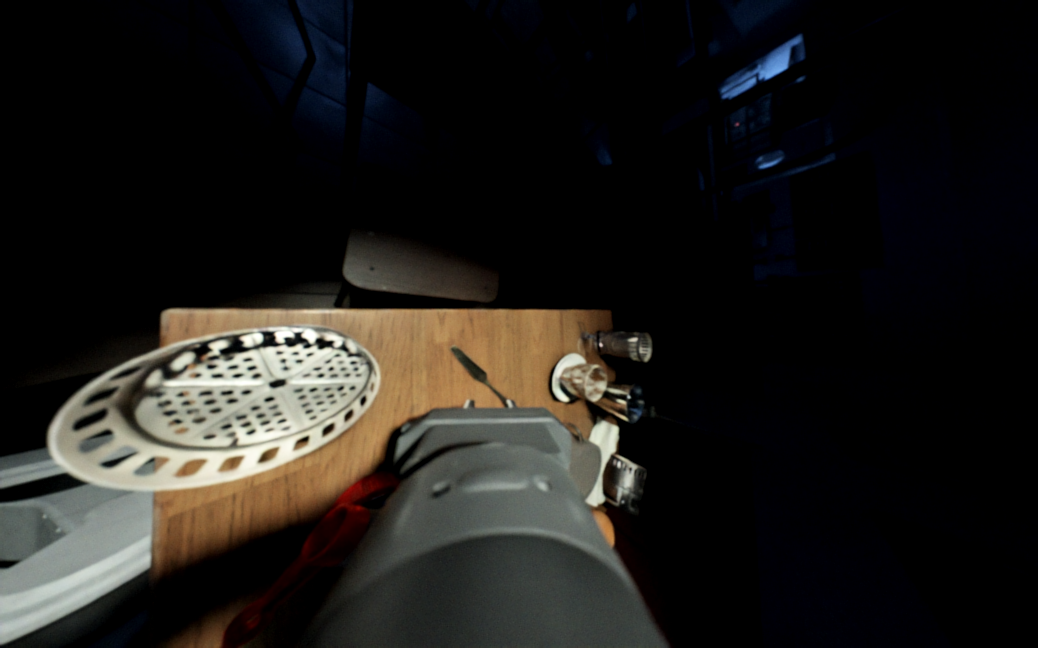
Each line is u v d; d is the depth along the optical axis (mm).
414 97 338
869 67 2905
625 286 1469
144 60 524
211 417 103
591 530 61
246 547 152
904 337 2750
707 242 2375
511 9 1471
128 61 510
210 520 143
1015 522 845
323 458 182
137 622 157
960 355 2506
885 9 2816
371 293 821
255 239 630
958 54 2363
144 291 508
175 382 97
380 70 300
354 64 290
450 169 1082
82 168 467
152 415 93
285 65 693
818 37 3204
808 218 3273
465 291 607
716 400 2024
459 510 57
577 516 63
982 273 2297
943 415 1655
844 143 558
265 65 663
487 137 416
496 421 142
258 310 163
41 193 438
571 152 453
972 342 2436
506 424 140
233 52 620
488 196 1243
